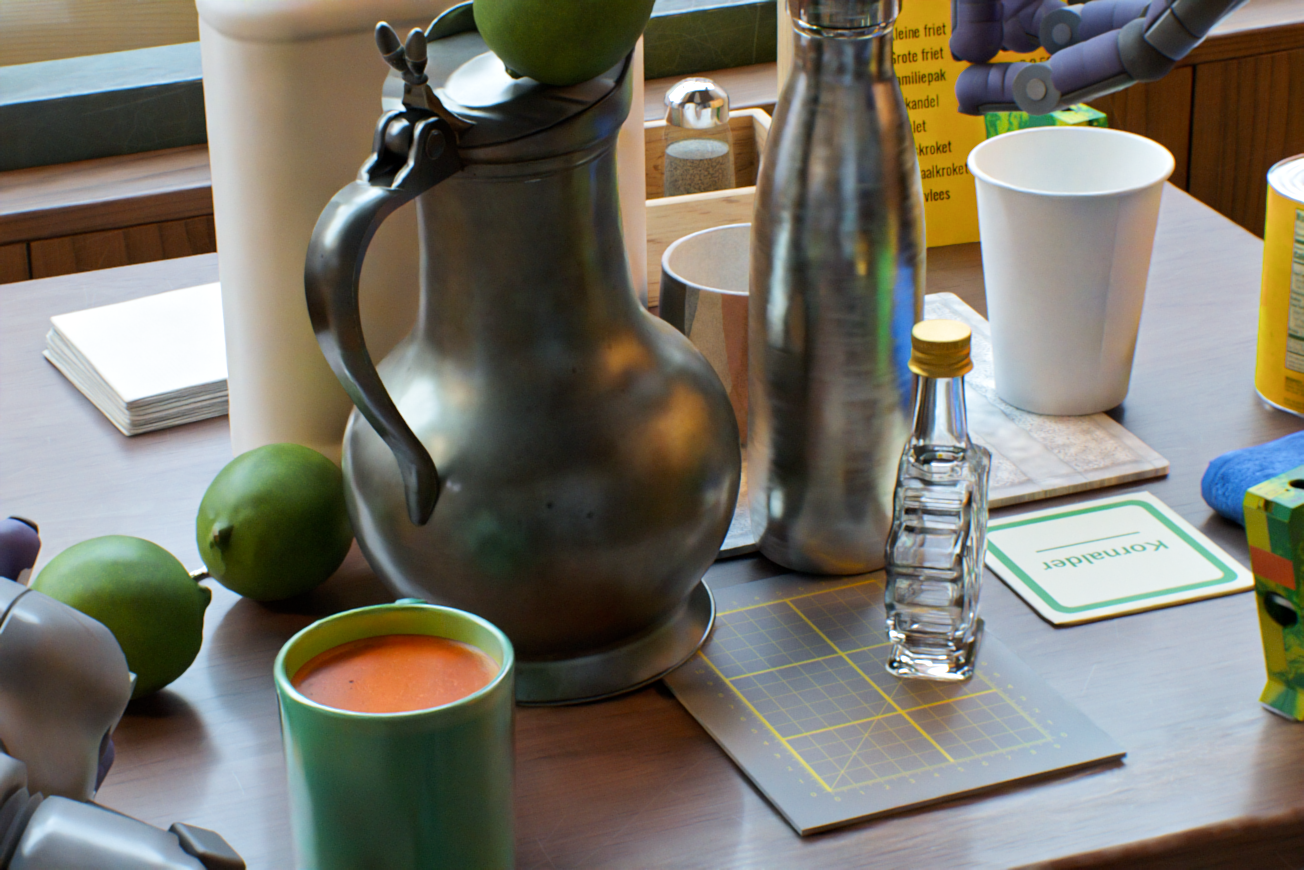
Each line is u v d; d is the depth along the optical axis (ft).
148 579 3.969
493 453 3.843
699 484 3.916
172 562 4.020
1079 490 4.507
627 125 4.488
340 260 3.626
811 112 4.024
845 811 3.726
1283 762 3.822
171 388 4.831
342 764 3.454
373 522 3.950
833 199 4.035
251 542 4.173
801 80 4.034
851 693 3.981
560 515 3.833
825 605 4.198
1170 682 4.006
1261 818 3.715
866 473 4.194
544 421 3.849
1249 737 3.878
